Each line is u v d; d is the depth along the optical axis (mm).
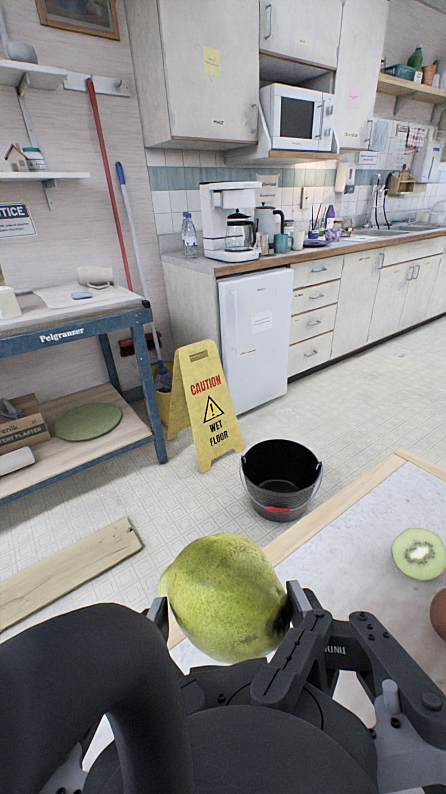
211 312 1696
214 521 1419
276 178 2214
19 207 1498
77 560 1262
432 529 433
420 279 2773
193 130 1499
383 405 2140
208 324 1764
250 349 1855
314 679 127
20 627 1089
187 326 1981
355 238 2234
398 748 94
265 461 1555
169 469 1697
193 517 1440
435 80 2554
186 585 174
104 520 1440
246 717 72
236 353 1752
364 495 487
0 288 1161
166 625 183
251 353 1873
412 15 2335
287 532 437
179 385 1652
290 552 413
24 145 1425
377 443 1822
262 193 2198
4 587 1185
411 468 528
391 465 536
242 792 57
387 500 476
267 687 102
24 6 1266
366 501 475
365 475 519
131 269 1905
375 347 2924
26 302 1342
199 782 59
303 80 1934
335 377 2478
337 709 102
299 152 1771
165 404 1886
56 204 1575
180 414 1811
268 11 1481
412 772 92
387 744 96
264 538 1343
